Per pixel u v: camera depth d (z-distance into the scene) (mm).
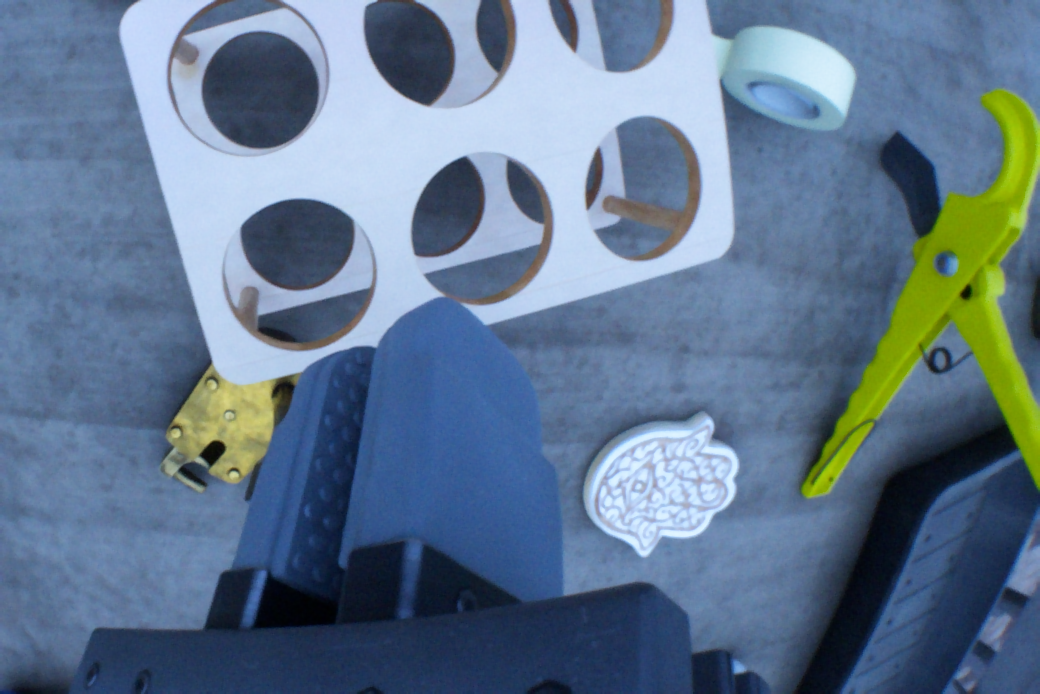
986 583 245
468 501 73
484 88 194
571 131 138
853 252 222
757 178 217
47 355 253
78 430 262
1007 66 181
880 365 207
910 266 221
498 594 67
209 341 157
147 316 247
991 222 138
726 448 243
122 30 138
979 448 229
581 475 258
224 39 194
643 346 240
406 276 150
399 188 145
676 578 274
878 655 299
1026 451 116
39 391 258
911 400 241
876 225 217
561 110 137
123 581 284
